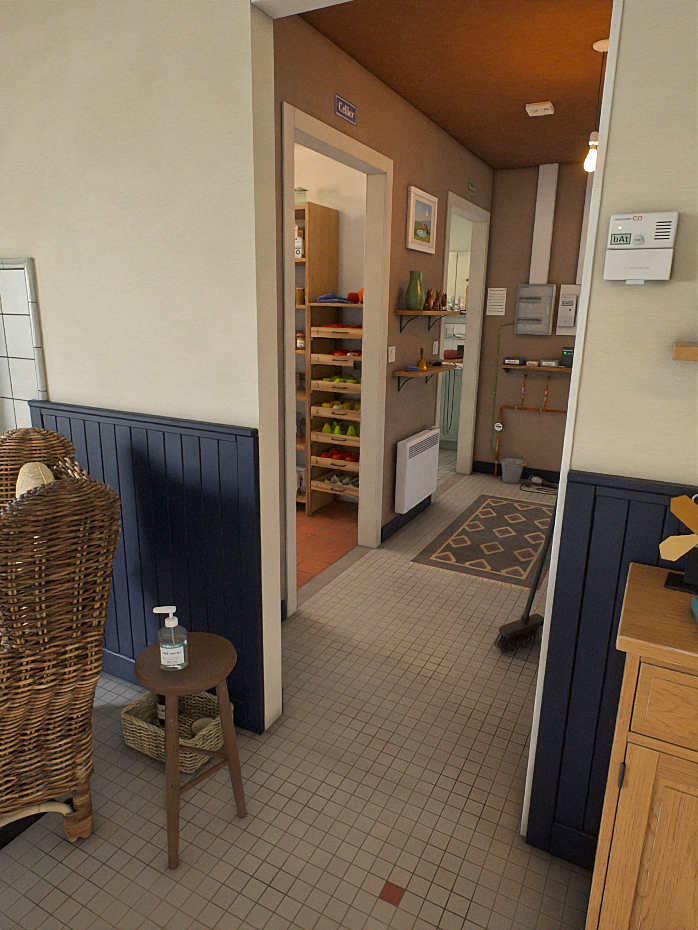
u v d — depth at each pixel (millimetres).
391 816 1676
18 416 2238
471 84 2875
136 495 2012
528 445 4976
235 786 1626
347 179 3848
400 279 3359
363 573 3200
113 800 1712
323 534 3736
